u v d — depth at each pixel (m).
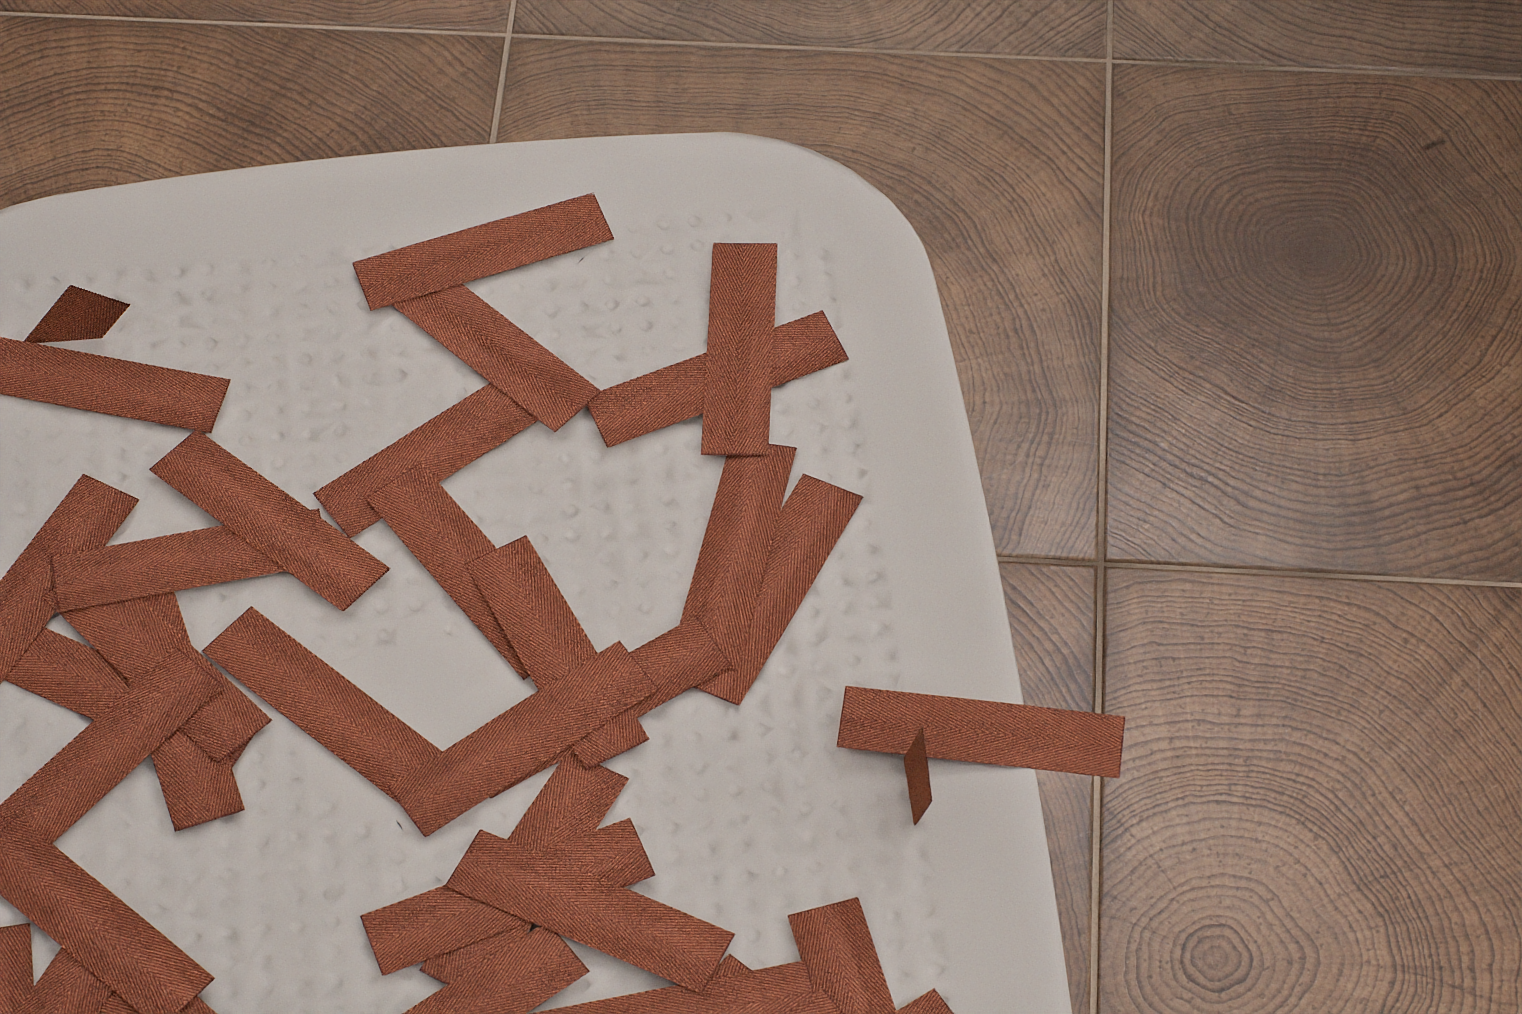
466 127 1.769
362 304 1.320
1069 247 1.719
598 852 1.180
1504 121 1.763
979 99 1.776
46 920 1.163
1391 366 1.674
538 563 1.248
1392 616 1.591
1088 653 1.582
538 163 1.350
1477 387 1.666
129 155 1.761
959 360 1.679
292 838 1.191
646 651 1.227
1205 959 1.491
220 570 1.248
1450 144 1.755
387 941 1.162
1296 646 1.582
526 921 1.164
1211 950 1.494
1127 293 1.702
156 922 1.171
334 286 1.324
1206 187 1.740
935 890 1.168
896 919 1.164
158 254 1.330
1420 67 1.785
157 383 1.296
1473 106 1.769
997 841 1.175
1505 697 1.565
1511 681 1.570
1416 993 1.481
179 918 1.172
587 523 1.264
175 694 1.215
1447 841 1.523
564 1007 1.144
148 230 1.335
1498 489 1.631
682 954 1.153
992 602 1.227
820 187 1.341
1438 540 1.615
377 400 1.295
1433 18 1.804
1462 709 1.562
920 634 1.226
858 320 1.307
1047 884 1.162
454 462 1.275
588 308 1.317
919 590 1.236
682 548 1.256
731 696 1.216
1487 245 1.716
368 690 1.224
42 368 1.299
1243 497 1.631
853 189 1.339
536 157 1.350
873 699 1.204
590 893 1.168
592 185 1.345
